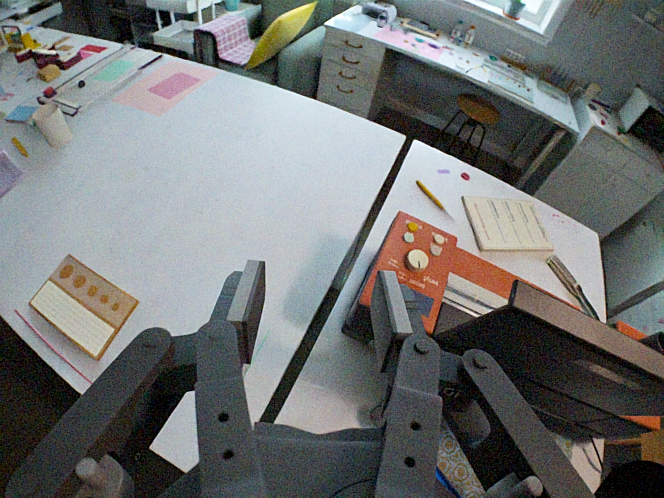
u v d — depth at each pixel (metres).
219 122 0.785
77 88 0.795
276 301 0.547
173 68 0.918
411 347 0.093
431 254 0.463
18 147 0.645
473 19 1.750
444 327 0.412
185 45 1.899
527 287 0.245
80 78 0.813
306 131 0.807
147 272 0.536
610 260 1.813
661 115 1.291
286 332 0.519
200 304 0.522
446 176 0.792
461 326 0.324
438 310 0.416
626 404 0.300
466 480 0.413
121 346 0.457
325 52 1.820
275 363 0.488
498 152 2.394
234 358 0.083
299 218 0.651
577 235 0.761
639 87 1.472
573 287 0.639
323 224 0.651
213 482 0.050
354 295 0.575
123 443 0.065
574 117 1.562
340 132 0.824
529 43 1.695
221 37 1.787
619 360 0.223
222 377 0.077
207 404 0.065
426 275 0.441
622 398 0.289
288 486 0.056
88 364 0.429
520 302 0.239
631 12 1.243
